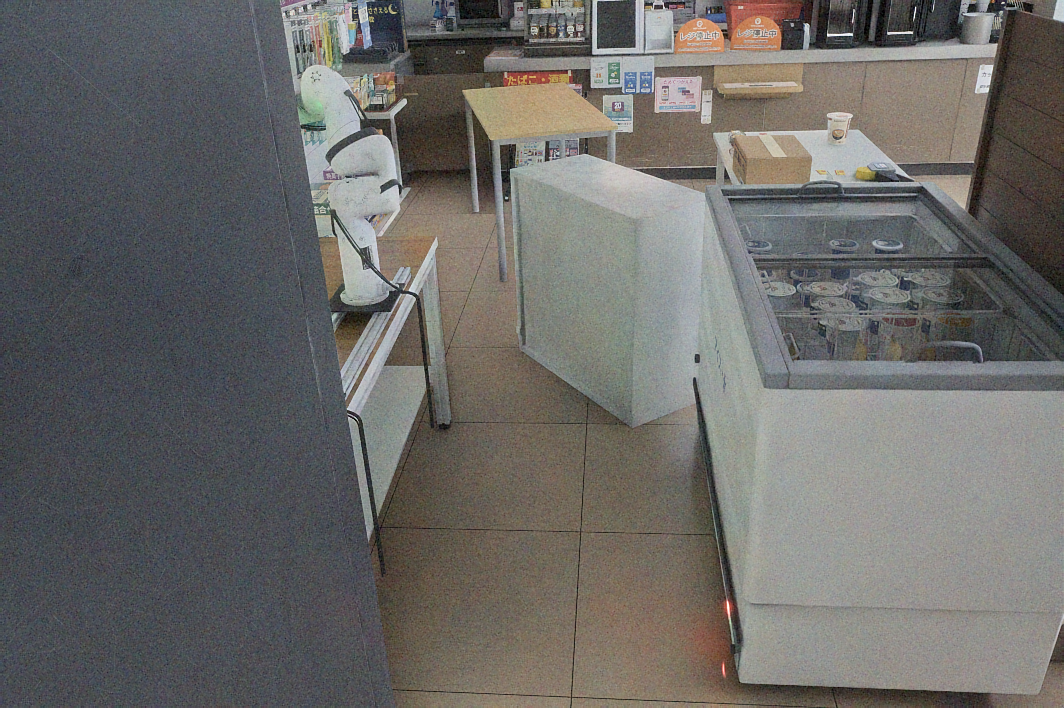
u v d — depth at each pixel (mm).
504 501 2679
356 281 2204
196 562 358
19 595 251
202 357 362
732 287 2012
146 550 319
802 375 1567
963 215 2284
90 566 285
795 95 5368
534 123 4117
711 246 2449
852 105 5366
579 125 4039
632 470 2797
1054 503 1646
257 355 418
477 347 3635
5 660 245
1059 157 1960
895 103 5338
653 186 2973
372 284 2220
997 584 1746
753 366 1703
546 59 5372
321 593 511
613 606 2258
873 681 1912
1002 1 5422
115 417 299
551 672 2072
